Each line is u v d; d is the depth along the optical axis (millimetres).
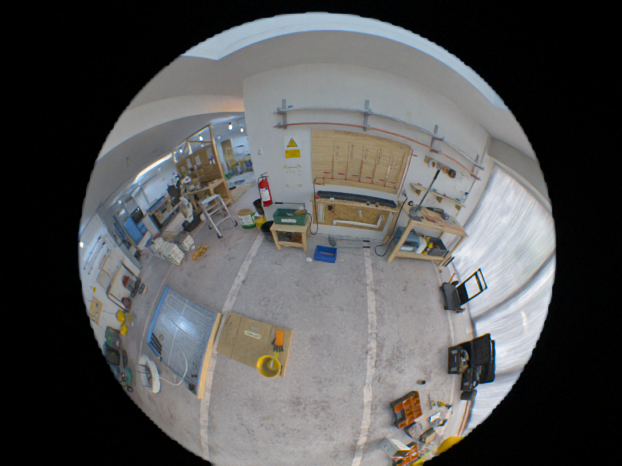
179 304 1273
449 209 1455
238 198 3350
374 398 745
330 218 2052
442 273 1748
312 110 930
